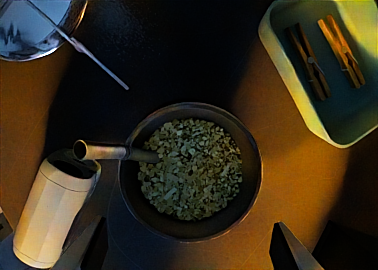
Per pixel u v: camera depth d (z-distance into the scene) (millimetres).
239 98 292
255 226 306
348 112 292
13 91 286
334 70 289
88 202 279
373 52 274
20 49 208
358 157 302
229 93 291
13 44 207
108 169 296
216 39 286
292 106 294
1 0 197
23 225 228
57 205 224
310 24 283
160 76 288
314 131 275
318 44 286
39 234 226
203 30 285
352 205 307
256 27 286
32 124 289
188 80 289
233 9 283
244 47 287
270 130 296
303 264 100
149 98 290
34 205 224
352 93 291
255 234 307
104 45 284
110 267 307
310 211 306
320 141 299
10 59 222
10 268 1244
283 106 294
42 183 223
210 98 291
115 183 297
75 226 261
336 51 279
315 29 284
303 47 282
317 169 301
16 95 286
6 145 291
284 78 277
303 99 255
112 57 285
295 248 110
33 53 223
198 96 291
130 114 291
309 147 299
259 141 297
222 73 289
